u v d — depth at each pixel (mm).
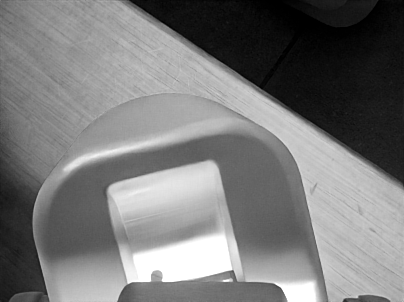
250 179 206
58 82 529
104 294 206
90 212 205
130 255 237
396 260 449
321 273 209
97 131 225
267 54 1277
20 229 520
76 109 522
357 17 1214
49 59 534
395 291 447
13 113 535
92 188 205
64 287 205
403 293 445
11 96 538
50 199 205
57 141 523
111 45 522
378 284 450
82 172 205
